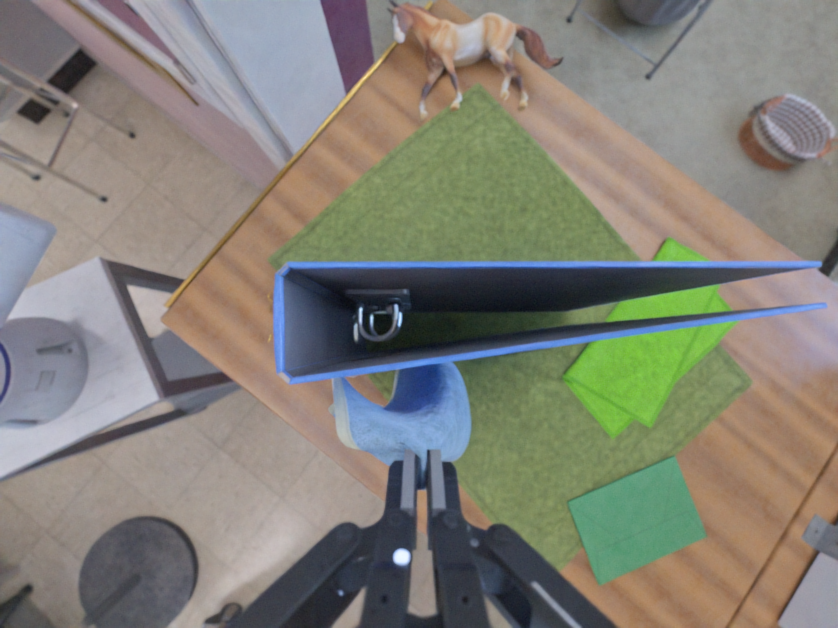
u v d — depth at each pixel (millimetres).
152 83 938
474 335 498
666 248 512
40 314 677
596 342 489
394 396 368
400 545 126
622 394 492
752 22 1599
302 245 505
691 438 492
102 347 674
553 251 513
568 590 112
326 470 1354
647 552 475
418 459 172
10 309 523
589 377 492
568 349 500
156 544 1284
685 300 509
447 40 497
